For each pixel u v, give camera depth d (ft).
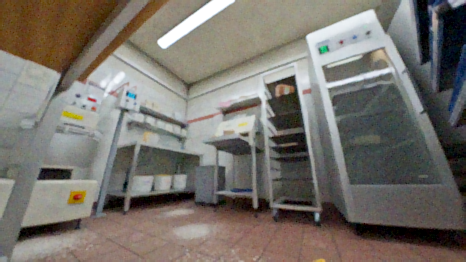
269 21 7.210
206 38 8.116
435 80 1.802
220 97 10.032
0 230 1.095
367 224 3.826
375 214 2.929
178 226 3.959
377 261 2.156
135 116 7.352
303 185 6.086
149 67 9.165
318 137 6.296
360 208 3.076
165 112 9.057
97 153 6.195
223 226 3.967
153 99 9.093
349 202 3.199
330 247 2.678
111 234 3.318
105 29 0.957
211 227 3.892
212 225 4.050
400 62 3.389
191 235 3.345
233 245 2.866
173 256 2.445
